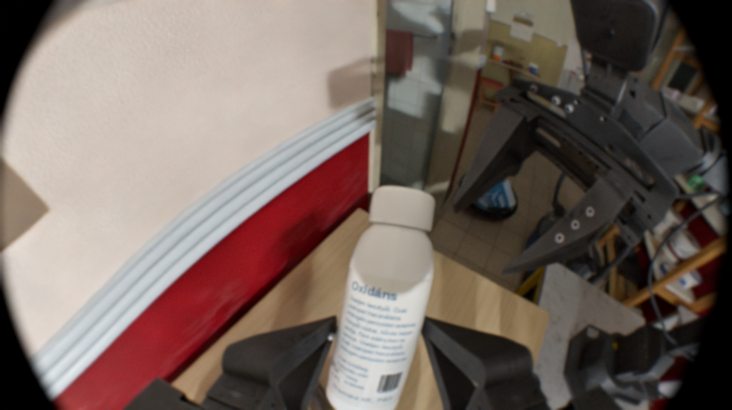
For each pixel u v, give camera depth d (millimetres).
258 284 335
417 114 1276
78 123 71
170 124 143
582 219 76
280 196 301
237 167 225
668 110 67
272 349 67
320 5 196
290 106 246
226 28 138
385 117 1431
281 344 73
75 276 89
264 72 196
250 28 156
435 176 1338
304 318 306
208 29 126
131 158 122
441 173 1312
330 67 263
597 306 343
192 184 186
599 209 70
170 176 162
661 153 85
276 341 75
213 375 224
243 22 147
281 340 77
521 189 1655
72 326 80
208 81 154
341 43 254
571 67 3520
